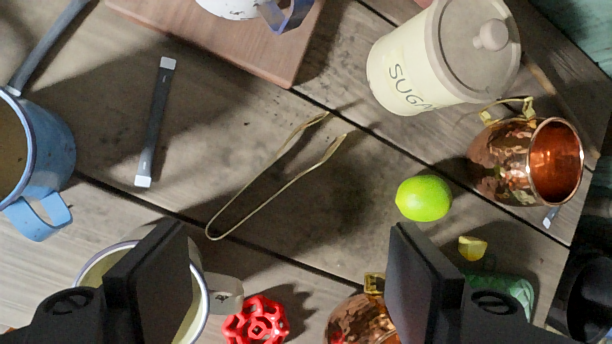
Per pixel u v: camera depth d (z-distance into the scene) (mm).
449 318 71
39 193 220
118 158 274
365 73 341
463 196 385
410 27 271
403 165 358
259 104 309
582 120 451
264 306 317
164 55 282
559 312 938
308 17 301
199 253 281
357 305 293
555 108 431
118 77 271
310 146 325
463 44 247
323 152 330
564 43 434
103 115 269
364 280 323
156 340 83
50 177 220
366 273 321
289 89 330
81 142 264
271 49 292
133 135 277
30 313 255
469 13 248
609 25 396
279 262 320
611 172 749
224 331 291
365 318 273
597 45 434
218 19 277
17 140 246
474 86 252
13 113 245
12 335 61
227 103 300
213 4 255
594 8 384
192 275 292
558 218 441
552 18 428
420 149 364
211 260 300
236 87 302
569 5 397
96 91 266
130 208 278
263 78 303
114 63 270
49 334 55
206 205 298
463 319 64
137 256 80
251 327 301
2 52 243
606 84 467
